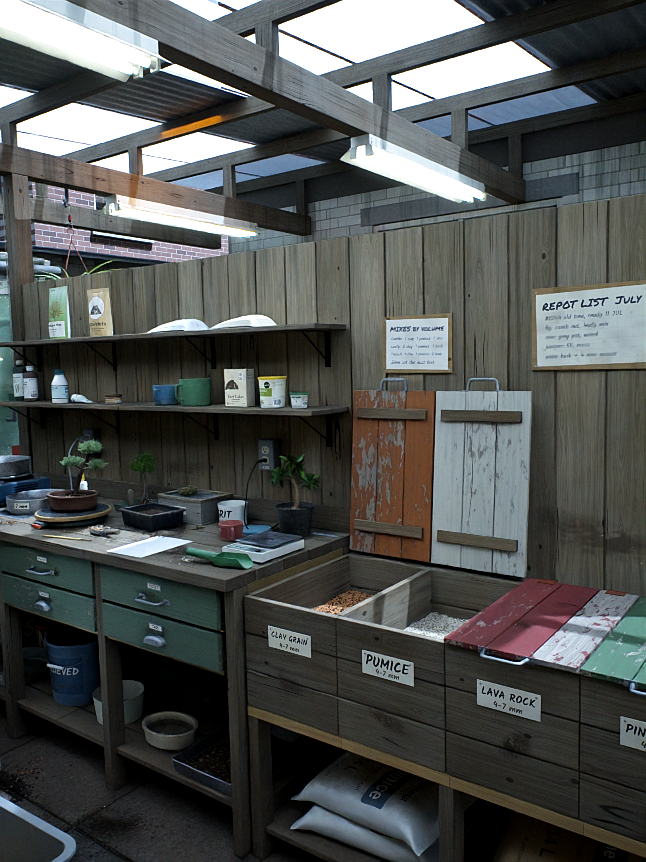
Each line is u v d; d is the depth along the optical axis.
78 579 2.513
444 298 2.327
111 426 3.378
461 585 2.267
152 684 3.014
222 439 2.966
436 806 1.985
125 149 4.331
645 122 4.190
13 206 3.663
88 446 2.803
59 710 2.806
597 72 3.491
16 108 3.583
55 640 2.964
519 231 2.163
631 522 2.046
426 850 1.936
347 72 3.381
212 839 2.254
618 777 1.509
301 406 2.519
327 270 2.585
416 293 2.383
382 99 3.285
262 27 2.645
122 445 3.346
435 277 2.339
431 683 1.758
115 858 2.179
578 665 1.542
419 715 1.785
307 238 5.682
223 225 4.799
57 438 3.642
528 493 2.150
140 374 3.229
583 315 2.067
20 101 3.558
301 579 2.294
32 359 3.711
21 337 3.723
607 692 1.507
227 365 2.914
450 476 2.292
